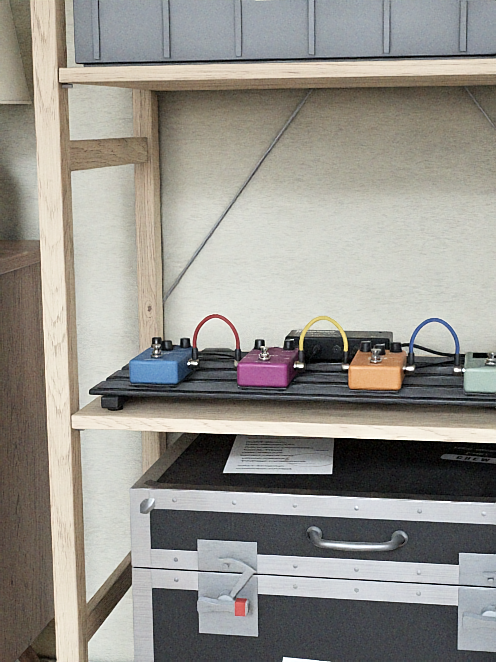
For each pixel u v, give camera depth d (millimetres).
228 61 1541
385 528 1600
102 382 1673
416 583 1605
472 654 1606
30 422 1961
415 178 1978
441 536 1588
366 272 2017
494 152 1949
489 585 1584
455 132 1955
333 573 1621
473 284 1989
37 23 1539
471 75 1475
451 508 1578
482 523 1574
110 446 2149
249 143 2018
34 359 1973
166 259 2076
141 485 1664
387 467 1740
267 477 1698
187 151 2039
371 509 1598
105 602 1814
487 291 1987
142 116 1985
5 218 2116
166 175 2052
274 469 1735
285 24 1513
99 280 2103
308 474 1710
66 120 1582
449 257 1989
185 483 1675
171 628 1678
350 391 1593
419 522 1590
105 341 2119
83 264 2104
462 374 1603
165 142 2043
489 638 1595
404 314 2017
